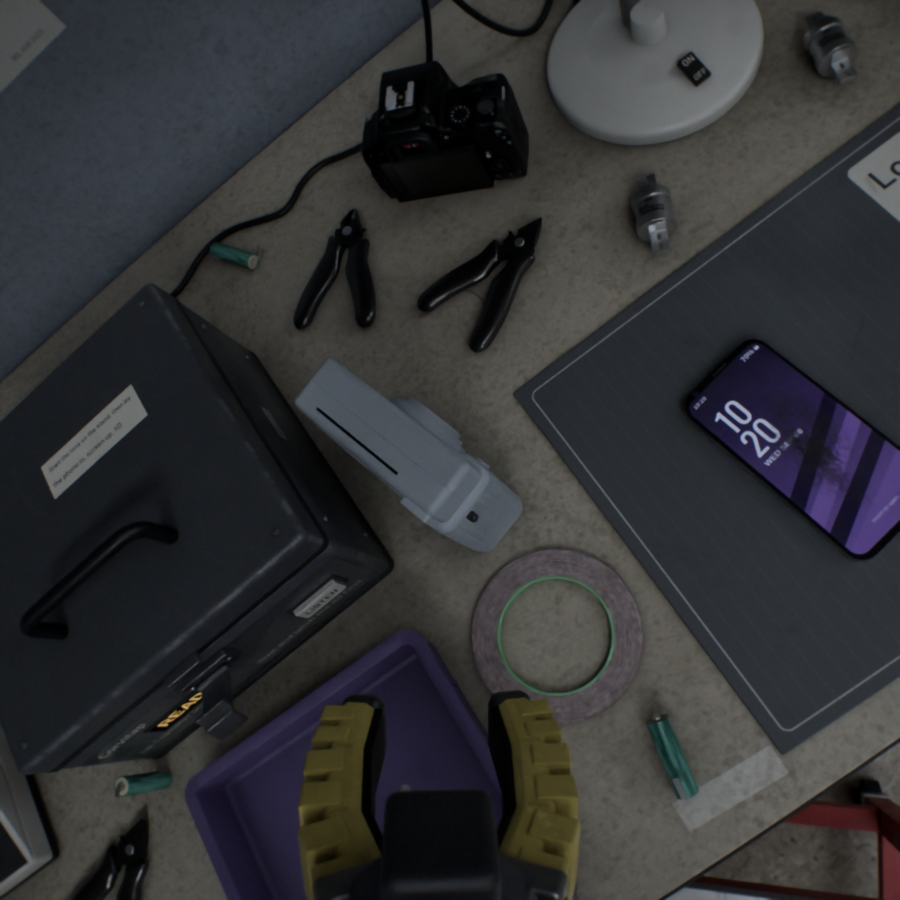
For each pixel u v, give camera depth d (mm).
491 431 564
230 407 485
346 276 635
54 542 500
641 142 576
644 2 557
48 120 605
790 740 445
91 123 627
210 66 645
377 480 585
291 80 699
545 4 643
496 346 581
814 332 501
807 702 447
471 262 594
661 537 501
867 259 501
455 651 531
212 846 511
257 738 521
